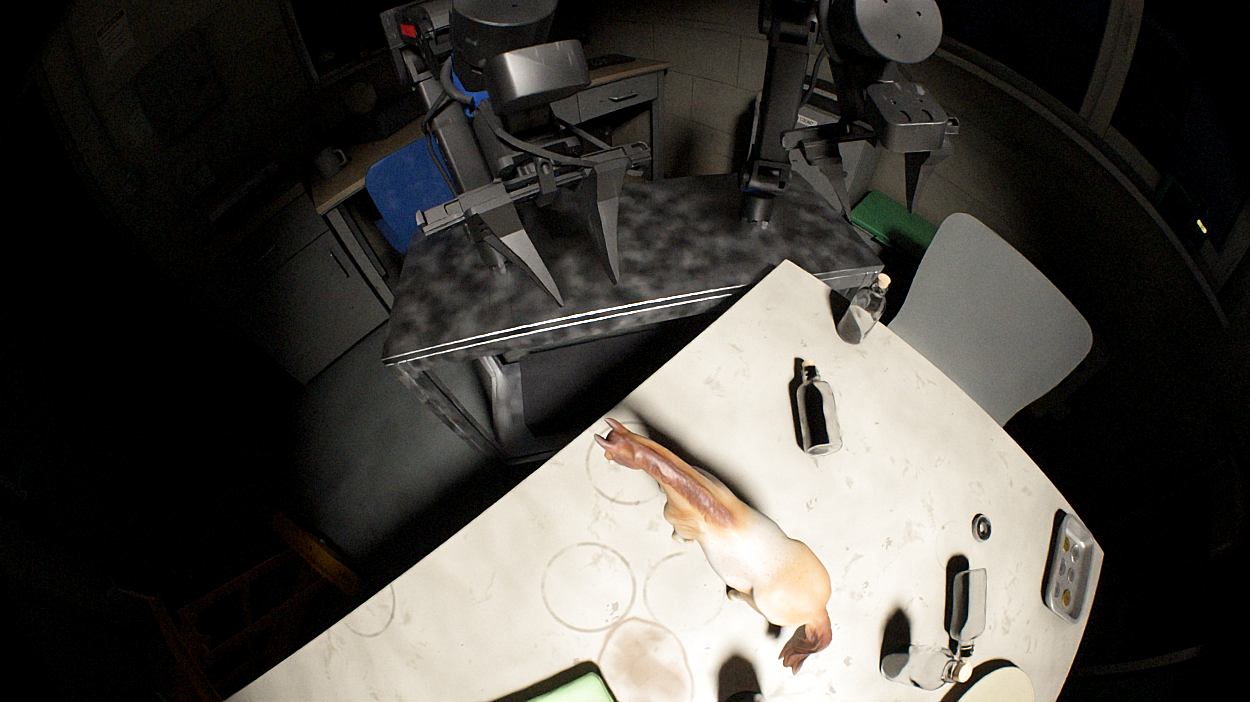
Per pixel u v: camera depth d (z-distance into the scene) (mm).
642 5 1139
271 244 871
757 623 253
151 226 625
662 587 281
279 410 1269
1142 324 313
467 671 239
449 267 612
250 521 970
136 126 356
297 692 195
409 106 1008
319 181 882
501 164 199
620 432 209
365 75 1016
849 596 252
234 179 860
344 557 929
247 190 808
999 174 616
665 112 1528
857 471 318
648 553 299
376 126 942
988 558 233
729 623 257
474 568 296
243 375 1411
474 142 437
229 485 1054
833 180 264
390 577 903
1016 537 234
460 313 546
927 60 582
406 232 932
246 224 755
